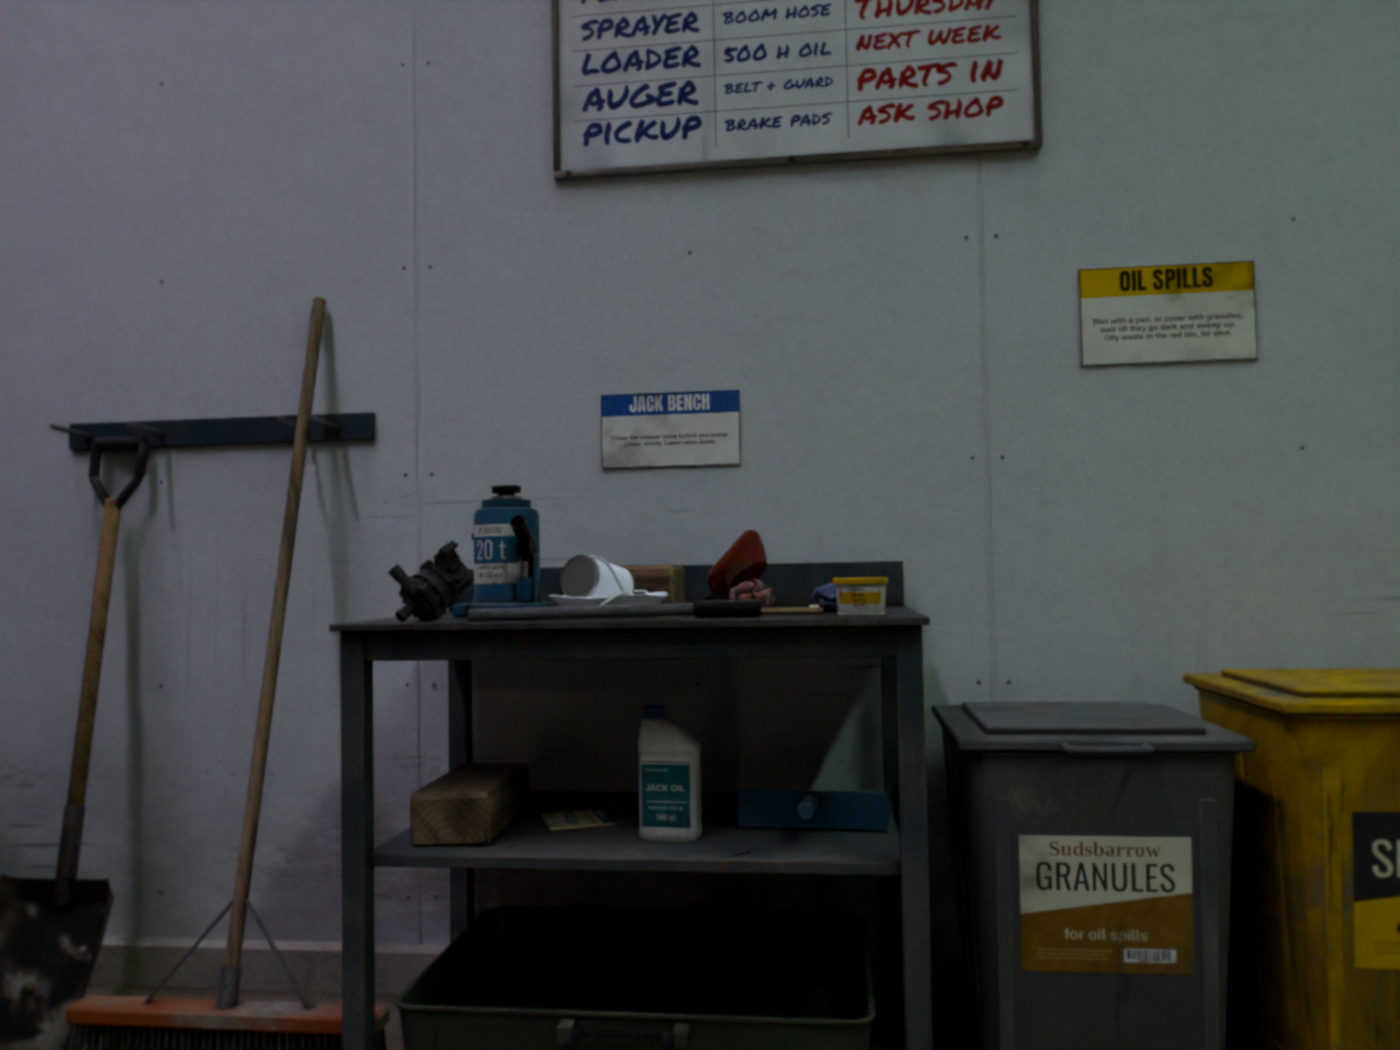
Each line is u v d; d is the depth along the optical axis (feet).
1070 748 5.405
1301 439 7.012
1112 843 5.544
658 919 7.114
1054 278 7.247
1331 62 7.074
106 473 8.069
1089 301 7.199
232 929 6.533
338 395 7.860
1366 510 6.947
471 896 7.405
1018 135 7.273
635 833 6.164
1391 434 6.944
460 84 7.828
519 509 6.596
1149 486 7.121
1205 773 5.484
